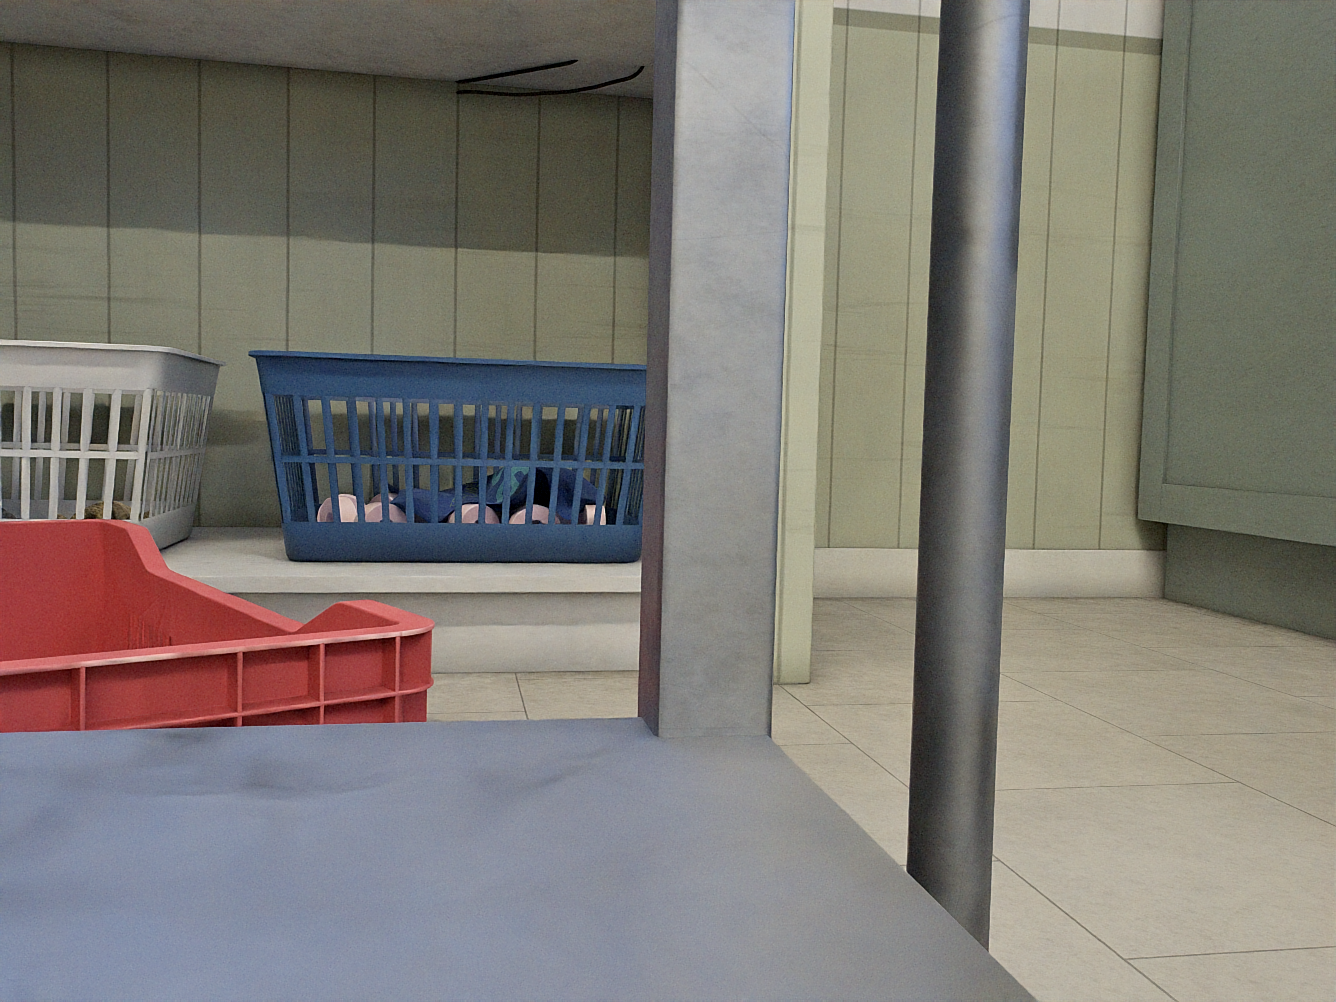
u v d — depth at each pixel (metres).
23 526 0.916
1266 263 1.882
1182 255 2.095
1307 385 1.788
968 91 0.283
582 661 1.417
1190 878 0.803
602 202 1.994
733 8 0.293
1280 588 1.919
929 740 0.294
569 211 1.984
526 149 1.964
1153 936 0.707
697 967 0.173
